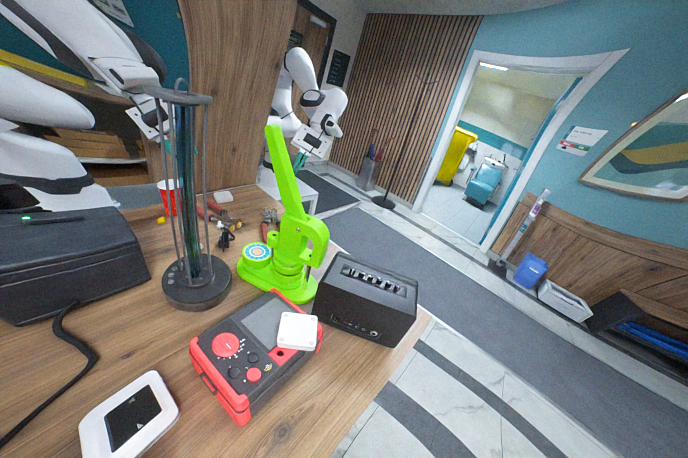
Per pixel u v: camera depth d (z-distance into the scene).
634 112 1.618
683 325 1.588
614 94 1.641
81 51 0.428
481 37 2.014
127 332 0.356
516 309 1.876
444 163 4.413
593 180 1.790
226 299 0.486
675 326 1.798
